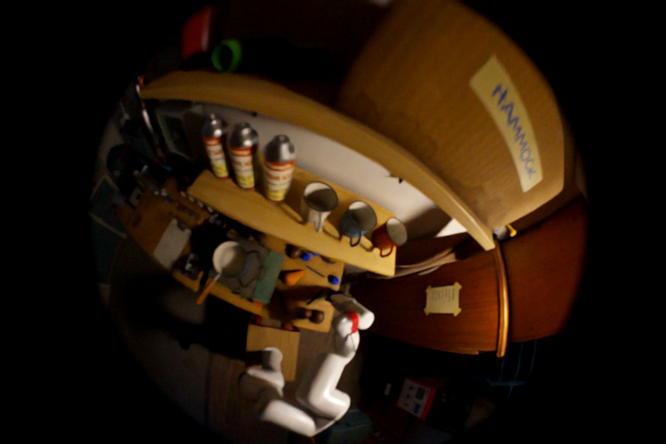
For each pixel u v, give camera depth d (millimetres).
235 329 944
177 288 804
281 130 354
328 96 111
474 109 56
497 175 89
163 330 471
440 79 51
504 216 126
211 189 302
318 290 722
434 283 680
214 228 647
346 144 105
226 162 286
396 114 86
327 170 459
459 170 106
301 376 931
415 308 714
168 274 798
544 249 208
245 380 216
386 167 115
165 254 430
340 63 185
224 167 292
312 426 99
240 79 77
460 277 540
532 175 60
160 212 482
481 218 147
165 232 469
